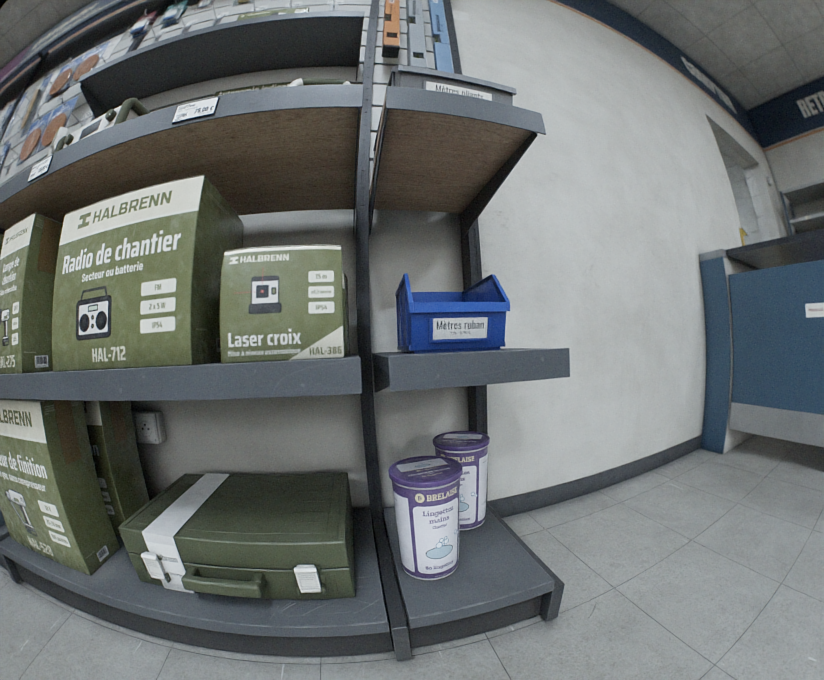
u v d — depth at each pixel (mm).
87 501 333
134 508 477
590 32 994
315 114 364
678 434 1081
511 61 875
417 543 462
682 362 1072
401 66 372
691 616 335
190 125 308
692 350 1091
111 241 293
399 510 478
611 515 792
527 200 884
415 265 809
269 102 309
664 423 1051
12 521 204
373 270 784
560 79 927
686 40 1135
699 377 1111
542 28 917
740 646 205
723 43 954
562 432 924
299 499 542
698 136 1181
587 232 938
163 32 507
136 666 204
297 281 377
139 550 327
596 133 961
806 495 479
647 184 1025
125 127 251
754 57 881
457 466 513
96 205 280
